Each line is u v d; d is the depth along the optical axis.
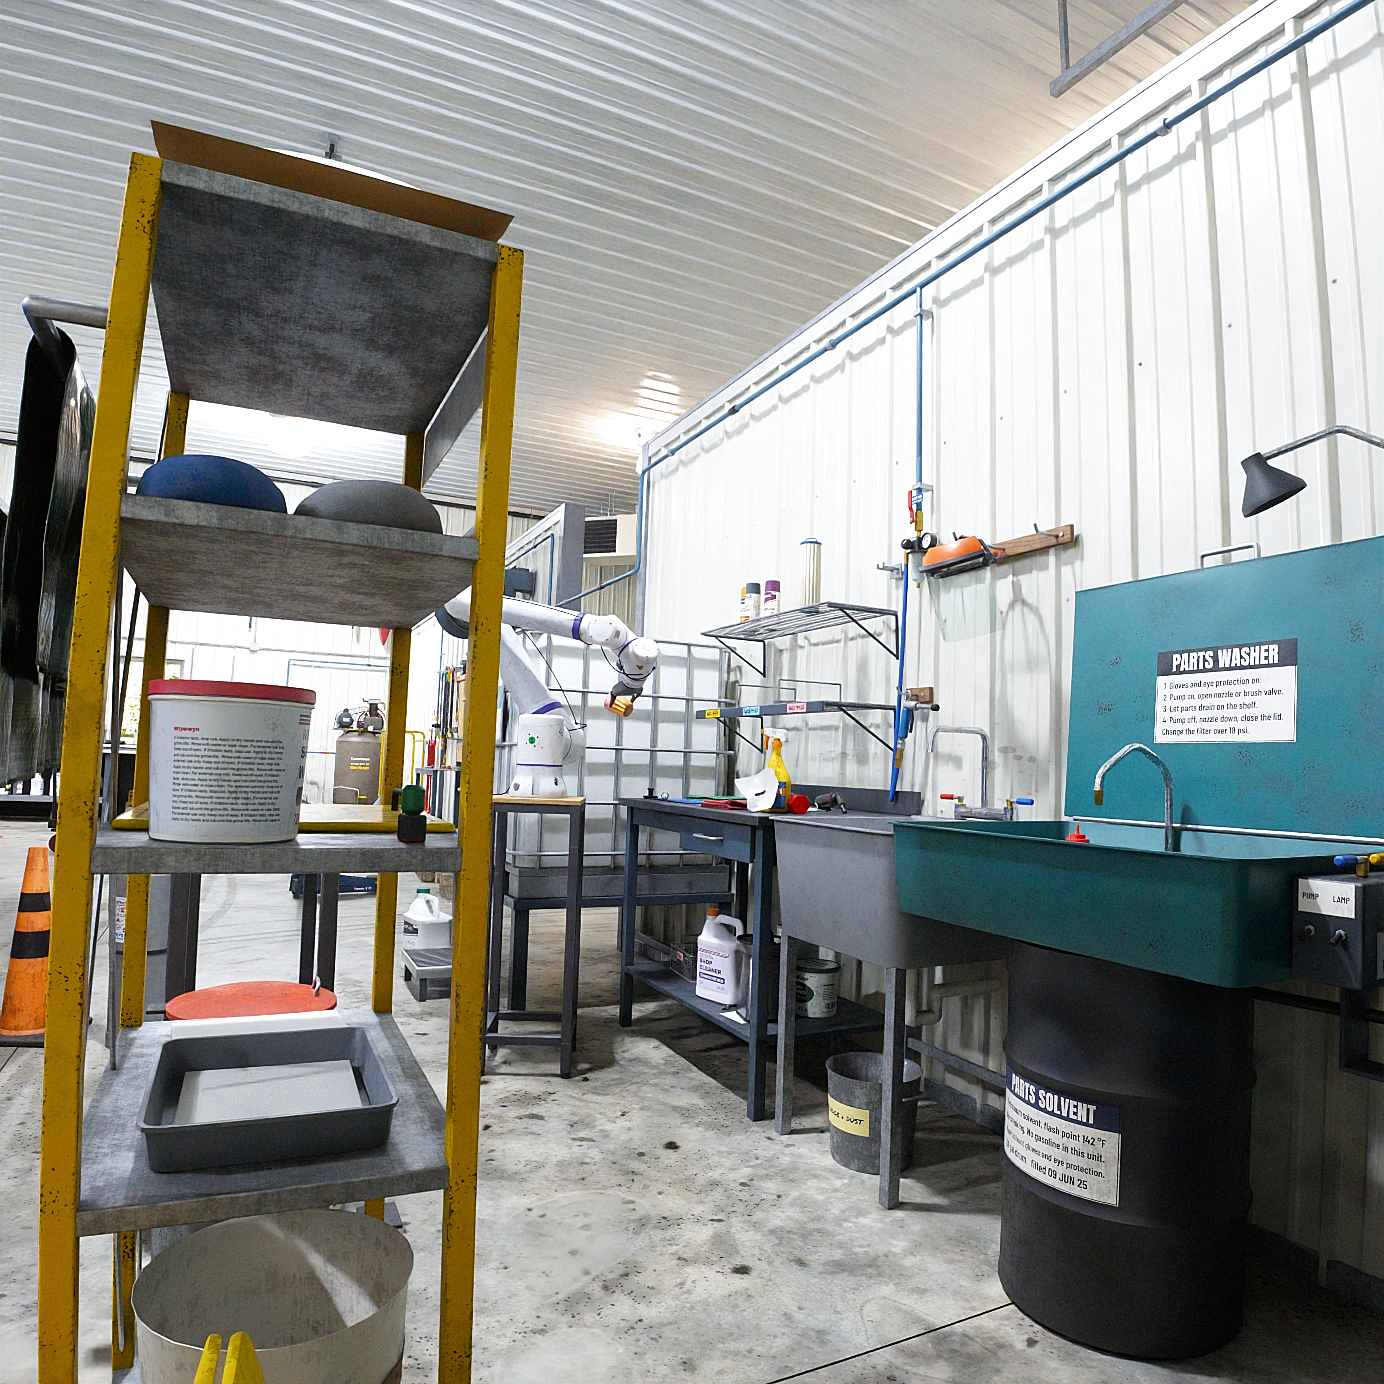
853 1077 2.529
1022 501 2.705
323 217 0.917
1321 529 1.894
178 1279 1.029
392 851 0.916
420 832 0.988
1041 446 2.649
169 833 0.865
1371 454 1.817
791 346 3.935
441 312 1.117
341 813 1.216
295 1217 1.136
